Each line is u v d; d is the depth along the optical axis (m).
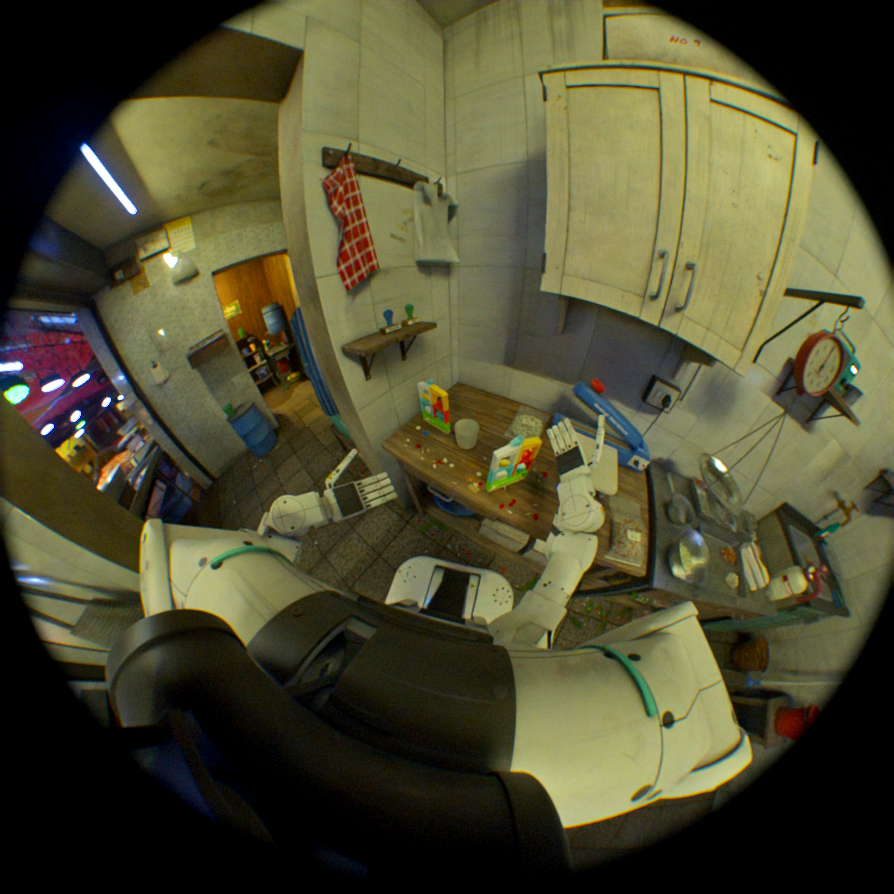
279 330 2.191
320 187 0.172
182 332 0.551
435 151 0.267
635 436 0.517
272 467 1.462
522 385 0.866
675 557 0.266
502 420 0.823
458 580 0.626
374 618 0.068
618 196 0.125
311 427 1.924
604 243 0.216
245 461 1.484
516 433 0.735
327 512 0.339
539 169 0.246
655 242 0.143
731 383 0.237
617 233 0.184
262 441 1.504
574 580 0.247
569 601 0.725
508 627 0.212
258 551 0.075
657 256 0.158
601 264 0.251
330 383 0.640
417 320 0.600
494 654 0.052
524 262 0.529
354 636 0.101
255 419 1.397
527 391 0.868
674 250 0.124
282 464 1.501
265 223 0.717
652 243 0.150
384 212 0.345
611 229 0.186
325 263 0.320
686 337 0.205
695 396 0.375
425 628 0.075
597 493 0.531
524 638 0.193
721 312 0.115
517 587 0.847
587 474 0.375
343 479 1.424
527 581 0.866
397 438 0.752
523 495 0.555
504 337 0.774
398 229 0.418
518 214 0.409
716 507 0.325
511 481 0.583
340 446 1.703
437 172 0.345
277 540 0.237
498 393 0.974
